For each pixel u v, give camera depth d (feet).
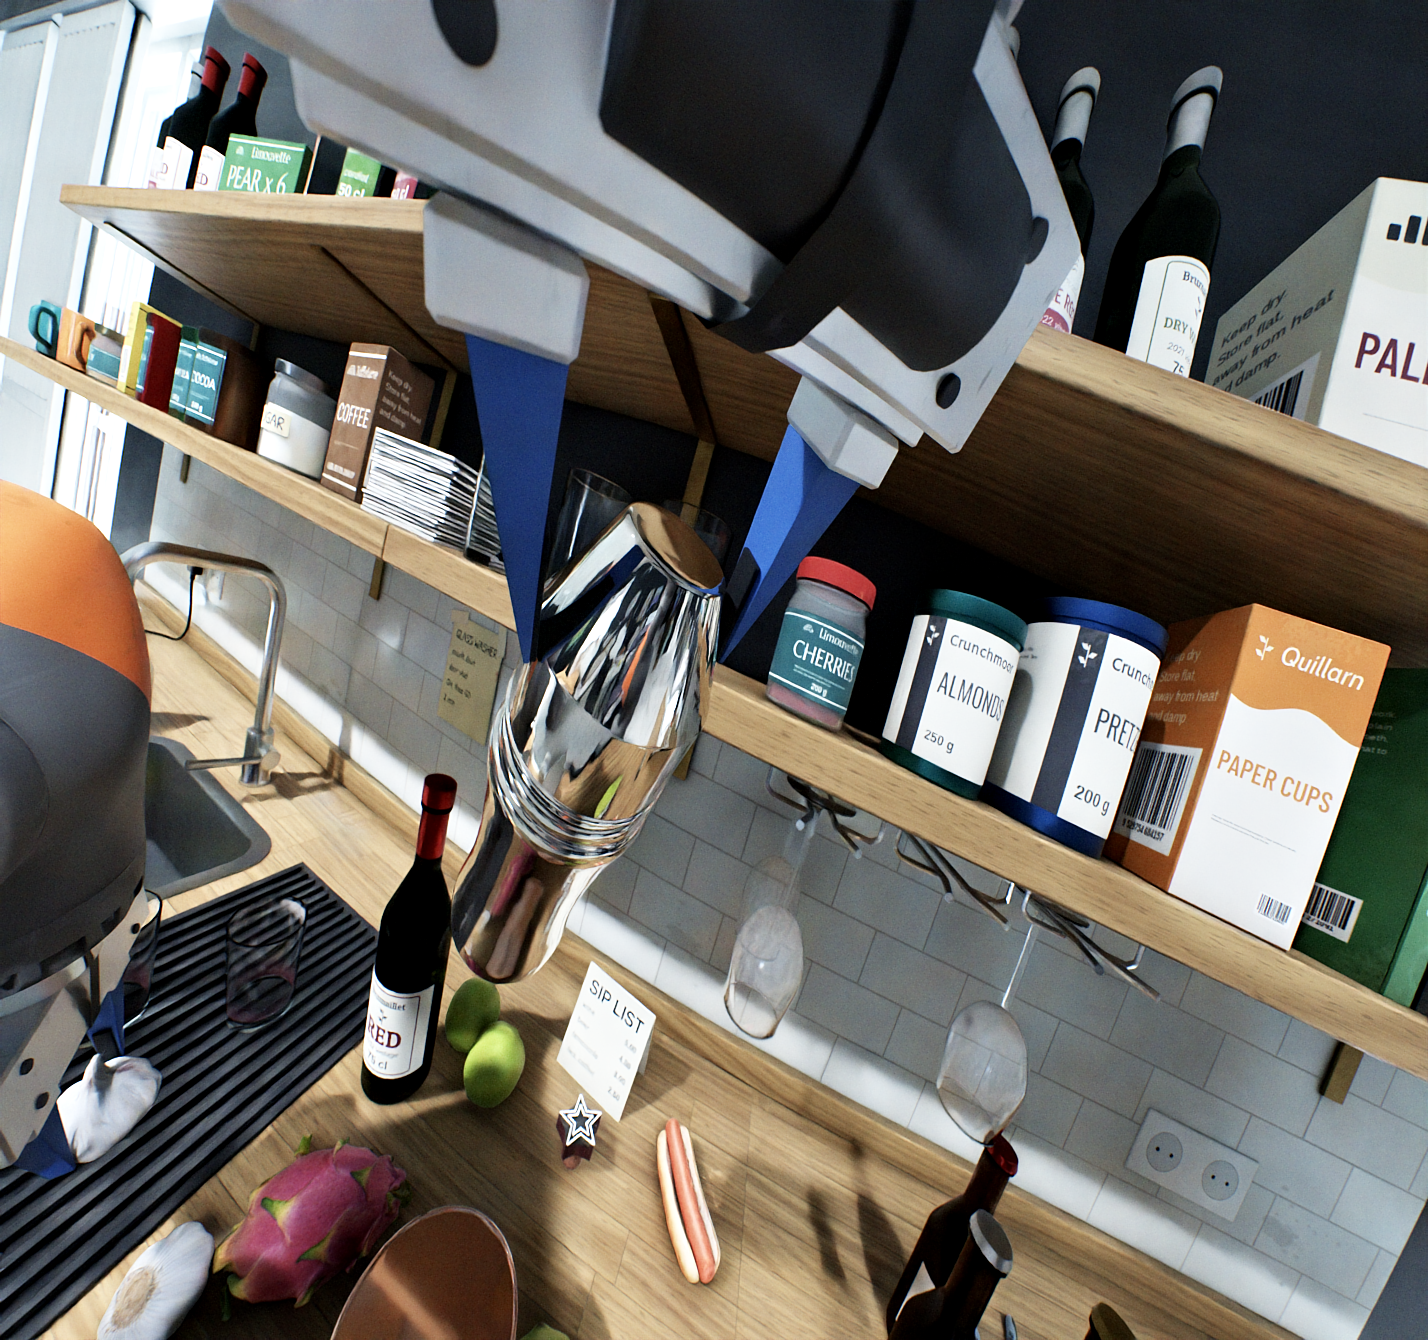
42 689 0.427
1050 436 0.918
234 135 1.670
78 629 0.474
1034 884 0.797
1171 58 1.417
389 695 2.372
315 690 2.548
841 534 1.787
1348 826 0.837
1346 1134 1.278
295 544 2.600
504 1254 0.763
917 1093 1.689
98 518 4.283
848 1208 1.449
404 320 1.827
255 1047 1.104
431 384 1.646
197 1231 0.717
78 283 3.845
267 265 1.751
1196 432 0.714
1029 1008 1.581
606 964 1.988
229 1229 0.808
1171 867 0.815
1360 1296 1.254
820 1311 1.135
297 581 2.594
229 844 1.783
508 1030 1.392
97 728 0.488
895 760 0.977
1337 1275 1.275
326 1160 0.852
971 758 0.880
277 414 1.558
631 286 1.104
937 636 0.935
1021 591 1.611
